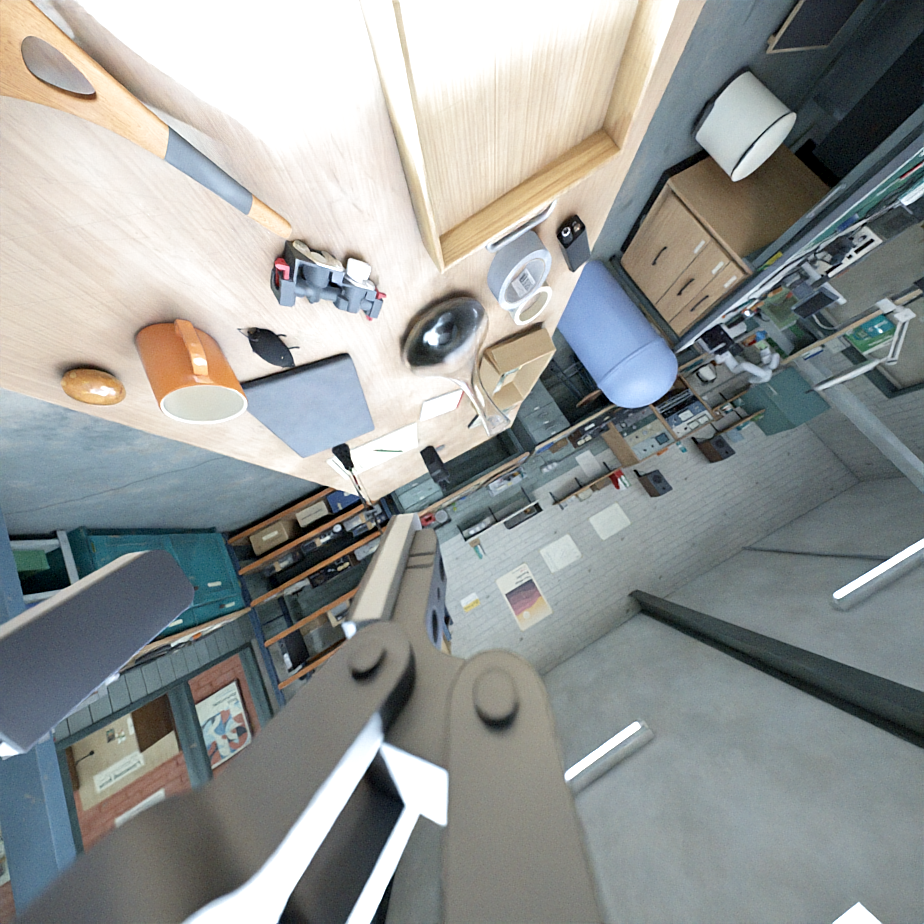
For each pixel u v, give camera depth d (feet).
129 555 0.277
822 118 6.800
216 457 6.104
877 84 4.651
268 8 0.723
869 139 4.900
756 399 11.536
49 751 3.335
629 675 8.087
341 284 1.244
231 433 1.841
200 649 8.526
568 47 1.041
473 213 1.344
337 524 9.853
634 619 10.250
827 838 4.048
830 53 5.327
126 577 0.262
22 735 0.204
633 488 11.446
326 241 1.169
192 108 0.783
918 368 9.303
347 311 1.371
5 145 0.713
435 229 1.154
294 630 9.079
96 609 0.243
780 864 4.046
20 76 0.611
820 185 5.341
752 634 6.516
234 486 7.427
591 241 1.992
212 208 0.947
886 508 9.332
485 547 10.986
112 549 6.234
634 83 1.152
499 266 1.649
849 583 7.428
